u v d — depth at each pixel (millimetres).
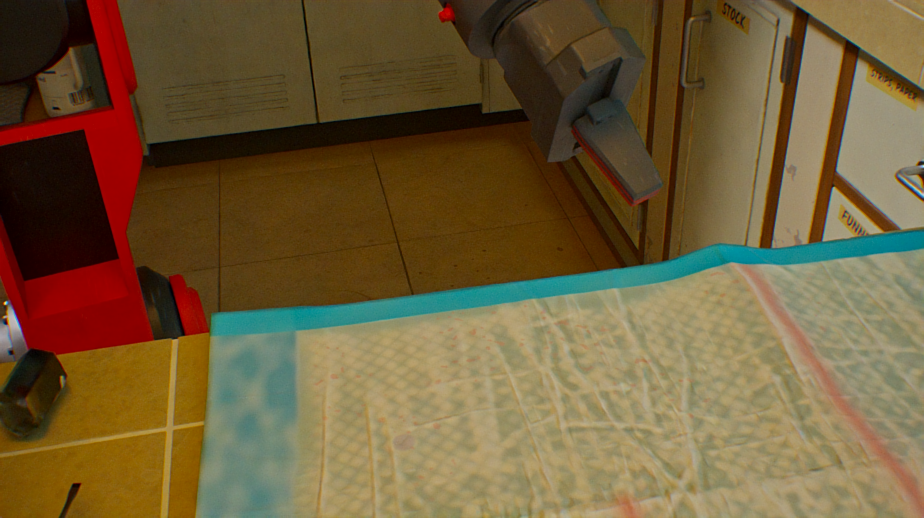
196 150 2621
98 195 851
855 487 422
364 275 2156
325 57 2488
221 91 2482
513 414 480
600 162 589
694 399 483
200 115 2507
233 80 2474
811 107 1248
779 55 1310
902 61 970
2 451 479
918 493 419
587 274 578
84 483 458
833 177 1223
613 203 2106
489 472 447
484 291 568
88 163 831
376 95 2569
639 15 1796
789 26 1273
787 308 534
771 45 1319
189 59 2424
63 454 475
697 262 575
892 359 500
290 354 528
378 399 492
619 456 452
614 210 2106
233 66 2455
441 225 2317
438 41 2522
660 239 1855
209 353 527
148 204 2464
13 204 826
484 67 2606
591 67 540
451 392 494
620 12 1893
